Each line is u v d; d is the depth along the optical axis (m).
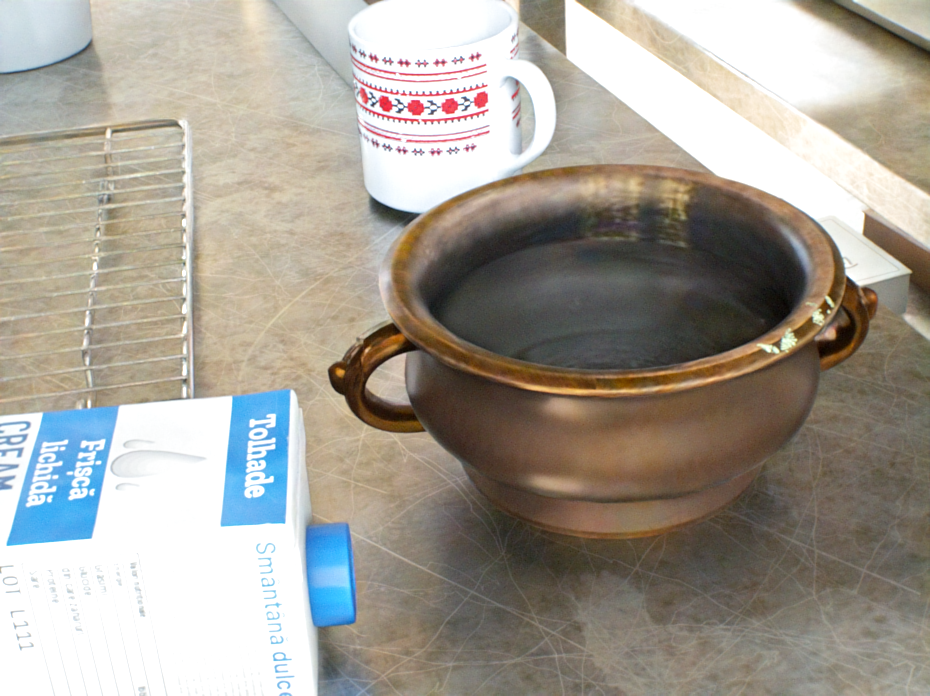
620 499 0.499
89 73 0.934
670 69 2.282
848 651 0.474
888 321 0.636
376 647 0.489
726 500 0.536
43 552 0.427
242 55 0.944
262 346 0.650
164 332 0.665
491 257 0.591
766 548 0.518
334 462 0.575
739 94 0.983
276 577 0.435
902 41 1.005
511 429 0.501
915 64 0.970
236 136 0.839
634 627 0.489
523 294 0.614
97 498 0.443
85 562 0.429
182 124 0.811
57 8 0.937
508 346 0.599
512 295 0.613
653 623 0.490
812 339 0.543
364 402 0.543
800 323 0.491
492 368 0.481
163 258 0.723
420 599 0.507
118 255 0.729
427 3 0.758
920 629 0.480
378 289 0.685
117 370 0.641
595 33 2.427
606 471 0.492
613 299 0.616
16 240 0.749
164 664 0.449
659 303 0.611
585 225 0.600
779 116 0.942
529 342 0.602
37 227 0.759
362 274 0.698
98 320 0.677
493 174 0.730
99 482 0.449
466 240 0.577
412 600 0.507
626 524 0.526
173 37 0.979
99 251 0.697
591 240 0.605
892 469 0.551
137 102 0.890
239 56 0.943
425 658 0.483
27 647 0.442
